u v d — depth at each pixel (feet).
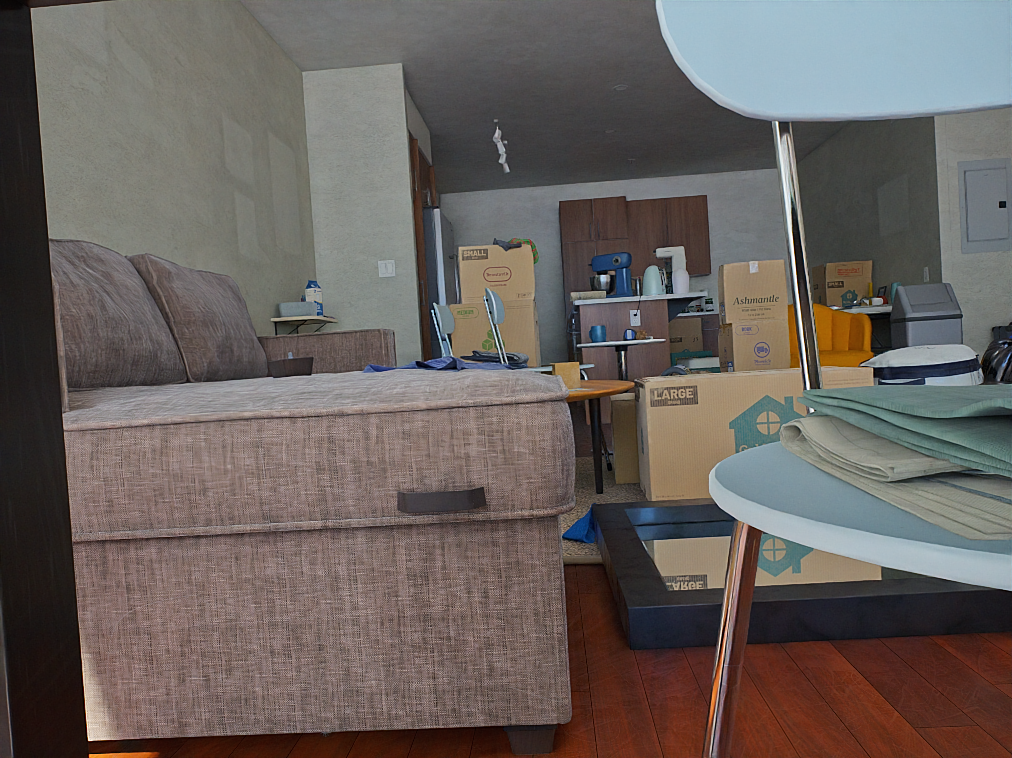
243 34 14.587
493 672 3.299
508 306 14.402
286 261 16.217
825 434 1.373
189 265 11.789
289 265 16.392
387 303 18.189
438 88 19.811
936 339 17.360
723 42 1.838
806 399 1.484
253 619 3.354
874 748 3.271
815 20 1.885
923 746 3.262
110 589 3.386
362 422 3.249
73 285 7.061
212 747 3.653
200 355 9.257
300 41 16.476
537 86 20.125
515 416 3.207
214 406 3.458
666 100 21.920
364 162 18.121
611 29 16.873
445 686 3.313
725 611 1.636
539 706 3.291
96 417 3.398
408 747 3.533
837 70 1.867
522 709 3.295
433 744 3.547
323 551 3.327
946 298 17.516
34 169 1.176
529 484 3.206
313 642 3.344
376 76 18.045
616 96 21.306
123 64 10.249
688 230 30.542
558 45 17.558
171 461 3.285
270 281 15.205
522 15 15.906
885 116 1.860
